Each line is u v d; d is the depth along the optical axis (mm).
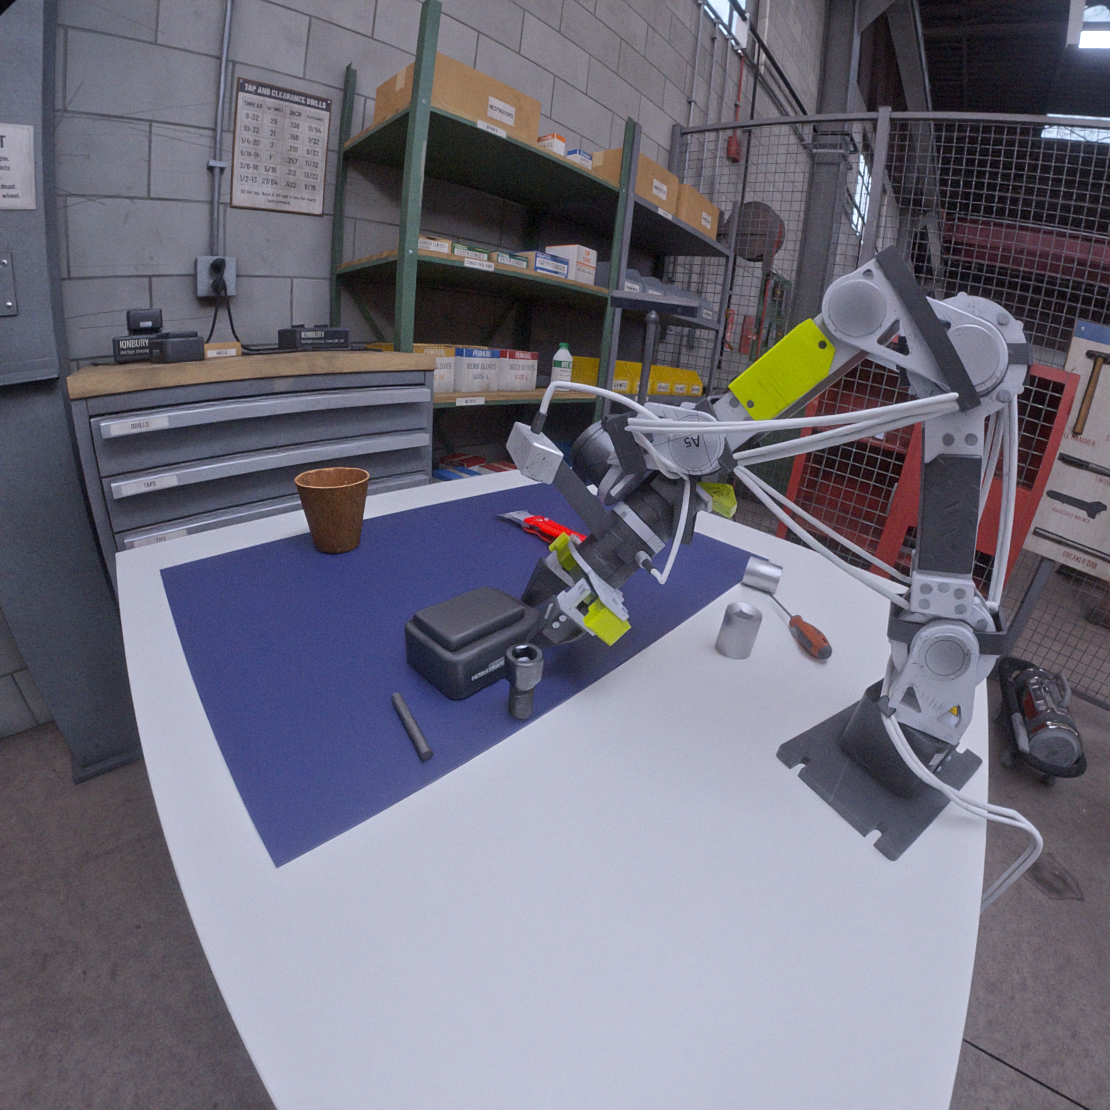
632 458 384
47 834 751
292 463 803
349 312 1381
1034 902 807
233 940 189
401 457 1007
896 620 300
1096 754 1274
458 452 1932
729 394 334
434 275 1300
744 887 255
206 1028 541
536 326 1951
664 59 1817
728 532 854
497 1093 149
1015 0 3026
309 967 187
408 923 220
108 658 927
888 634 309
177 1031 521
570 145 1692
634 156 1376
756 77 2304
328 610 491
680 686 441
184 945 658
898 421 256
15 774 850
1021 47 3759
